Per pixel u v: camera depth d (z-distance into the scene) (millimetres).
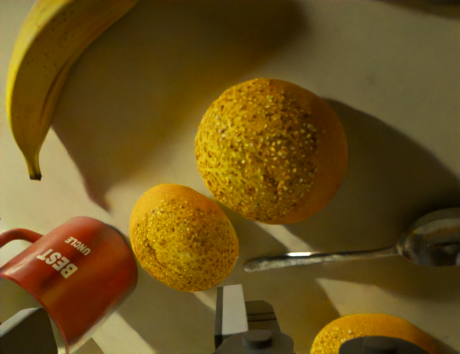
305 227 191
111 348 410
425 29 106
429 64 111
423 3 101
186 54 170
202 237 210
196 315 295
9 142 301
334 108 144
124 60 193
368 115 136
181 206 211
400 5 106
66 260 264
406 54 114
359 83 131
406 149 134
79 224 289
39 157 291
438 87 114
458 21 98
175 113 197
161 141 215
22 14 209
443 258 144
